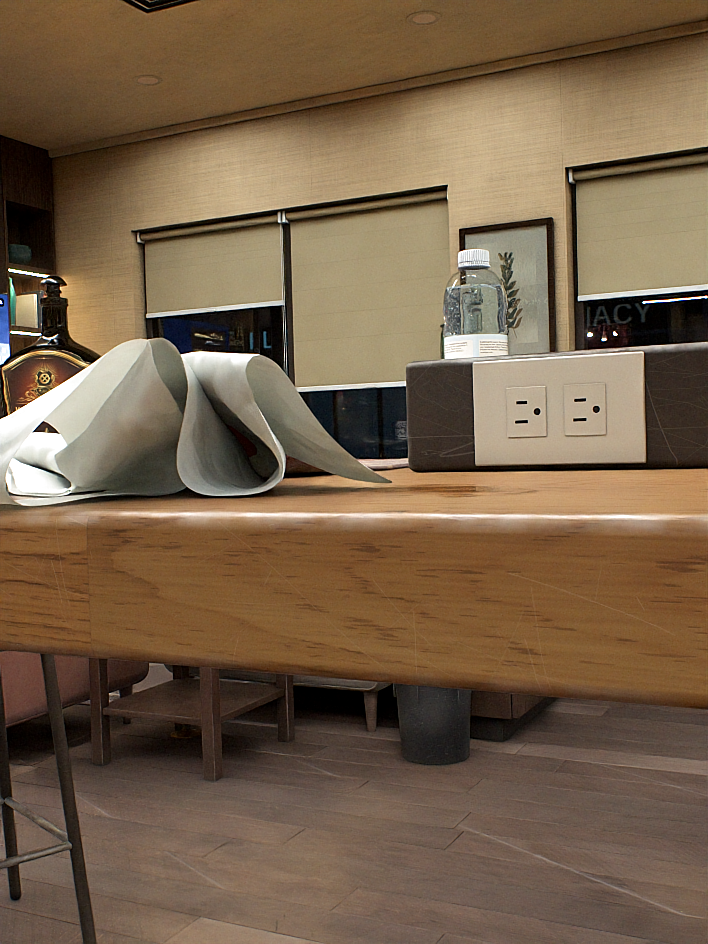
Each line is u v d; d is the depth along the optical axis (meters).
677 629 0.319
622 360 0.672
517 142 5.177
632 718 3.492
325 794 2.839
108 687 3.456
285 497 0.477
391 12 4.545
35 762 3.209
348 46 4.925
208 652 0.397
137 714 3.099
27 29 4.607
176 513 0.406
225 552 0.392
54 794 2.908
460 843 2.471
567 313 5.103
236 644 0.391
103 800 2.846
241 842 2.518
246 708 3.136
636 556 0.324
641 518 0.325
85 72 5.159
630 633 0.326
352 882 2.272
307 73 5.271
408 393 0.745
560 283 5.112
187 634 0.401
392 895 2.203
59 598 0.429
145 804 2.804
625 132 4.942
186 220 6.077
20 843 2.555
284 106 5.720
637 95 4.910
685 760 3.033
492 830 2.545
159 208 6.158
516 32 4.817
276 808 2.742
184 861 2.414
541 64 5.107
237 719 3.632
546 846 2.437
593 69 4.996
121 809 2.772
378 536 0.363
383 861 2.380
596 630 0.330
